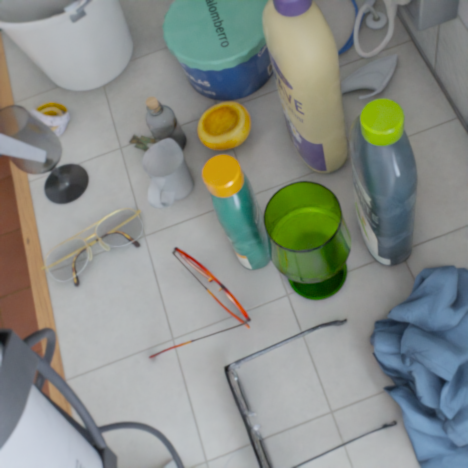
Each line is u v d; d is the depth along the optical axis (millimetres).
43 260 867
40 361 381
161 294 824
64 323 823
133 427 601
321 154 822
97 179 913
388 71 916
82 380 787
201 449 734
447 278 693
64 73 940
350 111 909
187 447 737
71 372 793
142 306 820
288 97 753
